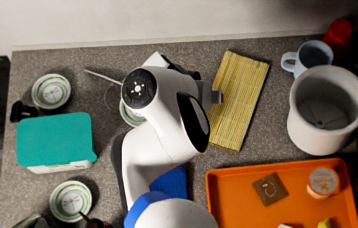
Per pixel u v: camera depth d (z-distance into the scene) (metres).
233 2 1.482
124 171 1.069
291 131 1.449
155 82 1.038
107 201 1.445
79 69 1.593
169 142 1.058
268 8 1.509
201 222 0.882
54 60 1.608
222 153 1.478
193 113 1.062
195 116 1.061
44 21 1.532
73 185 1.450
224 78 1.550
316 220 1.399
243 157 1.472
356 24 1.586
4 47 1.635
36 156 1.403
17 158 1.404
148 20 1.539
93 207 1.441
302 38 1.595
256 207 1.418
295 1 1.487
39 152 1.407
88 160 1.393
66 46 1.621
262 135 1.492
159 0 1.466
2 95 1.874
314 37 1.595
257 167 1.435
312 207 1.412
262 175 1.449
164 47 1.607
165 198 0.970
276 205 1.418
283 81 1.548
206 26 1.571
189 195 1.436
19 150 1.411
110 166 1.480
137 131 1.095
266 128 1.499
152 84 1.037
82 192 1.446
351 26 1.593
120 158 1.088
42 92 1.561
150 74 1.045
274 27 1.585
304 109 1.504
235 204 1.424
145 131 1.082
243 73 1.553
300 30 1.599
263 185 1.431
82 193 1.446
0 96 1.880
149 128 1.080
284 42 1.594
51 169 1.454
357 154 1.460
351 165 1.450
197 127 1.057
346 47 1.511
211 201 1.427
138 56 1.600
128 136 1.102
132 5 1.481
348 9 1.525
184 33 1.597
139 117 1.521
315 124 1.470
